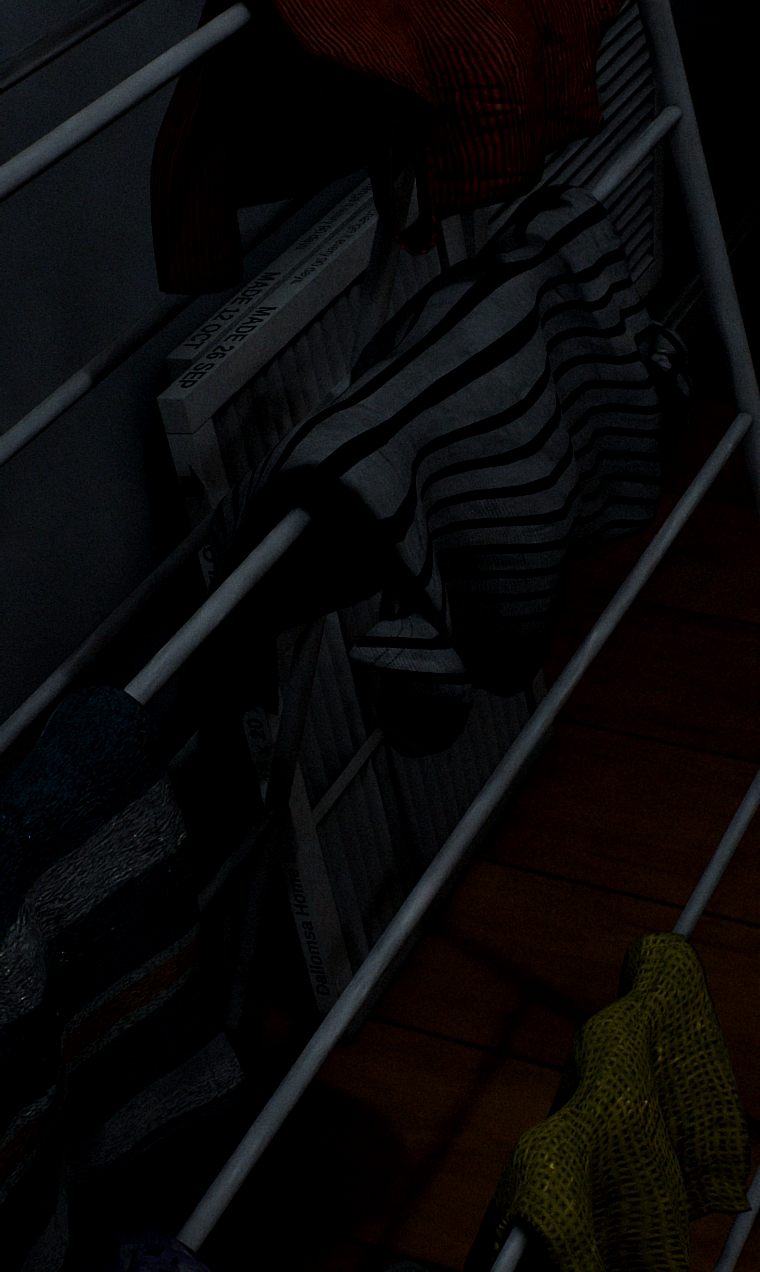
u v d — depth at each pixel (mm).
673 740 1976
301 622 1036
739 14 2488
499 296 977
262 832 1507
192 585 1600
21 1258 721
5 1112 698
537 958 1760
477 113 930
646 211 2274
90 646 1099
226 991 1736
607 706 2021
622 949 1763
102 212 1408
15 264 1334
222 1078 810
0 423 1350
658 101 2234
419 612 871
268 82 956
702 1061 1136
